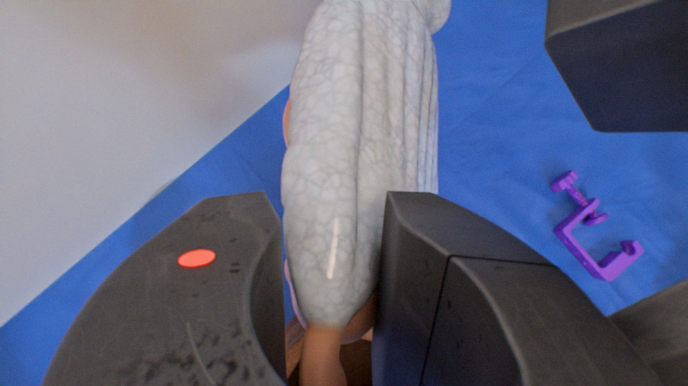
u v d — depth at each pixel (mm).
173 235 84
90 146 318
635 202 457
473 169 462
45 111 262
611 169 462
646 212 456
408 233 90
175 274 70
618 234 453
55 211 351
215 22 308
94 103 286
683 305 70
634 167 462
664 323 71
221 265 72
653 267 449
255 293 72
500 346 62
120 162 362
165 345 55
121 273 70
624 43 95
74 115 281
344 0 137
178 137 397
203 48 321
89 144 315
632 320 75
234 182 461
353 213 114
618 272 428
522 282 70
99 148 327
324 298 108
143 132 351
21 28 210
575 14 93
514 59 477
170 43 292
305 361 109
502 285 69
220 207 99
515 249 81
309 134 120
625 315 76
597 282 447
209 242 81
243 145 466
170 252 77
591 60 103
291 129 128
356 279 115
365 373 427
